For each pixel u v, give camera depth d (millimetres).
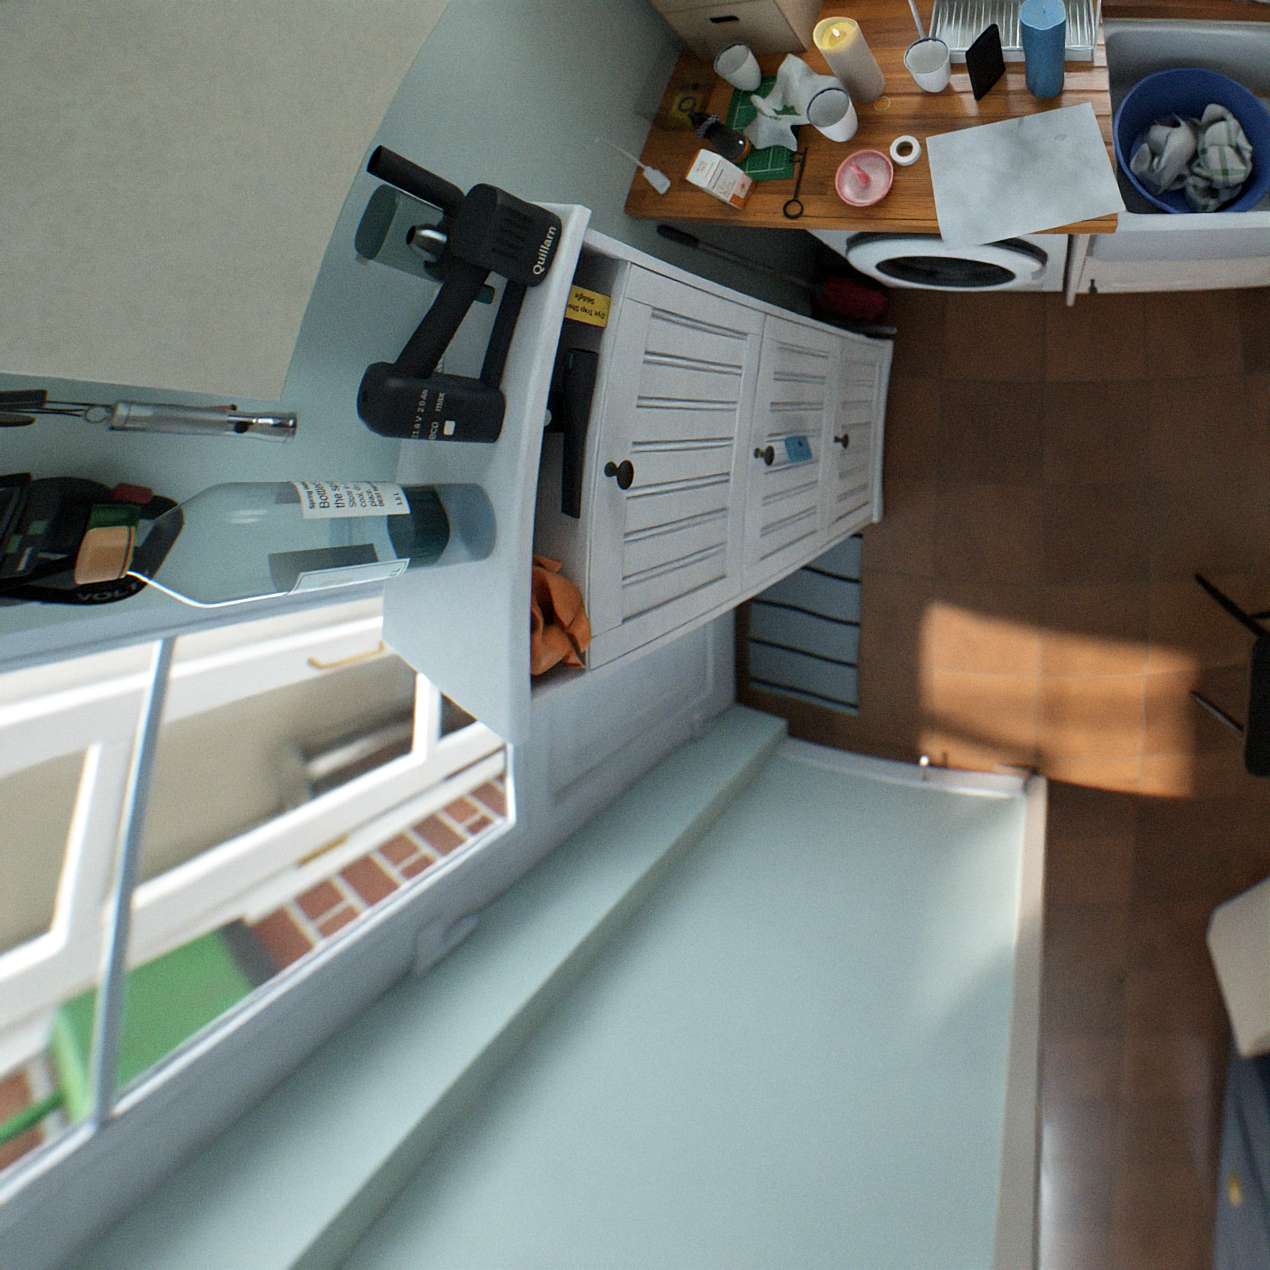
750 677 1023
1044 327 1587
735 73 851
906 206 808
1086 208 788
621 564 399
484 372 331
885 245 1029
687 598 488
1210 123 1037
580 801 369
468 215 334
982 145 851
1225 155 962
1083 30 950
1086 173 816
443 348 278
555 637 271
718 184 737
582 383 428
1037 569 1229
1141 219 820
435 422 246
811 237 1705
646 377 533
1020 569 1231
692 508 564
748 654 1068
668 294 596
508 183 566
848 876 458
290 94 152
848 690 1026
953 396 1496
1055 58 789
